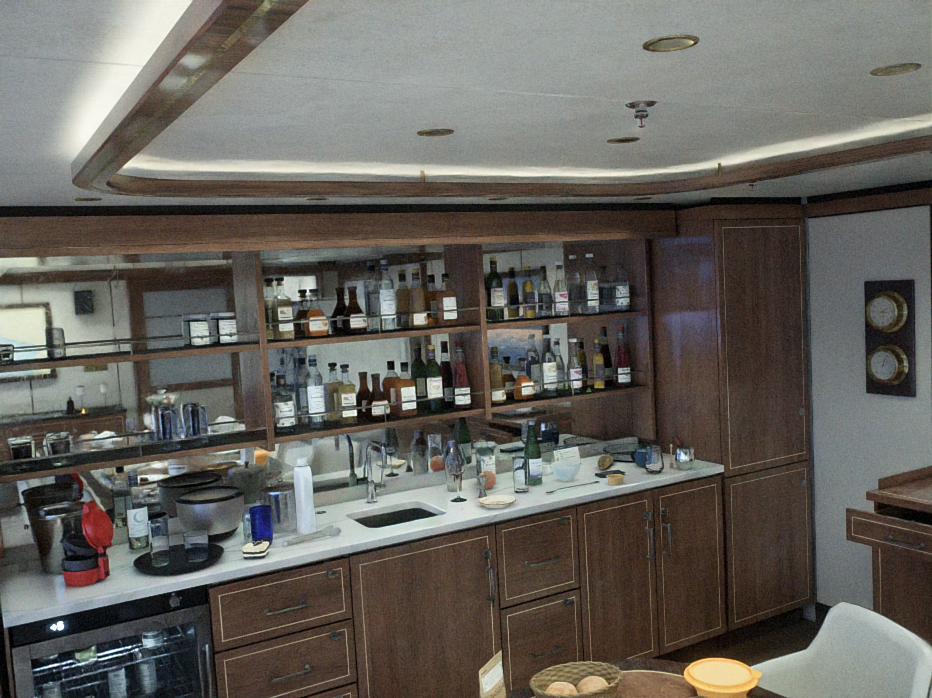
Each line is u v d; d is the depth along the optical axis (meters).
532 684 2.177
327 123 1.715
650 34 1.208
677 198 3.944
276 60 1.232
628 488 3.764
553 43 1.226
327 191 2.340
